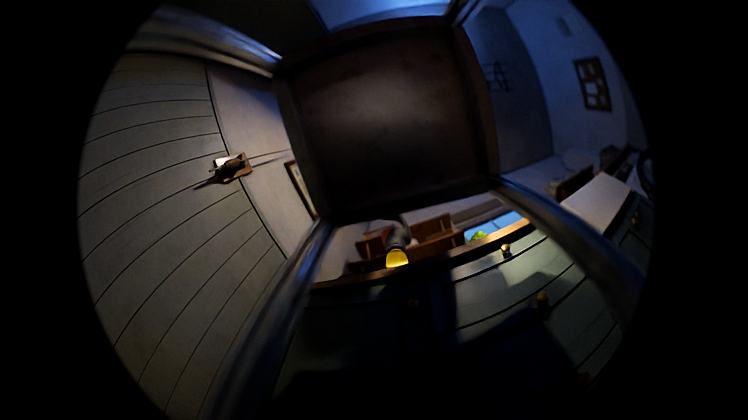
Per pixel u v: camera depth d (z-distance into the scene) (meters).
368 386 0.231
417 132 0.317
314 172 0.334
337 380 0.260
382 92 0.289
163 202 0.221
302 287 0.206
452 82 0.259
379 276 0.535
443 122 0.301
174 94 0.215
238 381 0.058
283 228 0.748
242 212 0.530
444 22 0.169
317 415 0.162
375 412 0.163
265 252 0.584
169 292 0.172
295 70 0.269
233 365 0.073
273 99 0.908
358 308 0.477
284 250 0.689
